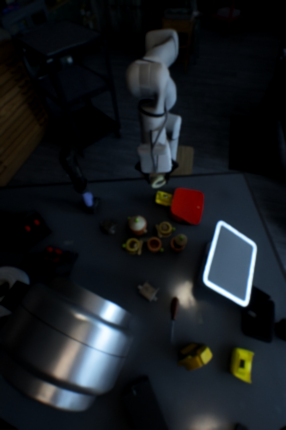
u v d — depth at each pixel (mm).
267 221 1841
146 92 471
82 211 938
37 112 2344
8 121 2001
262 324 634
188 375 608
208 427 543
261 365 614
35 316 399
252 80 3208
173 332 670
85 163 2305
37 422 555
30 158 2381
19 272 740
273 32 4331
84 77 2032
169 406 571
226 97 2957
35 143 2455
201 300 721
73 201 970
